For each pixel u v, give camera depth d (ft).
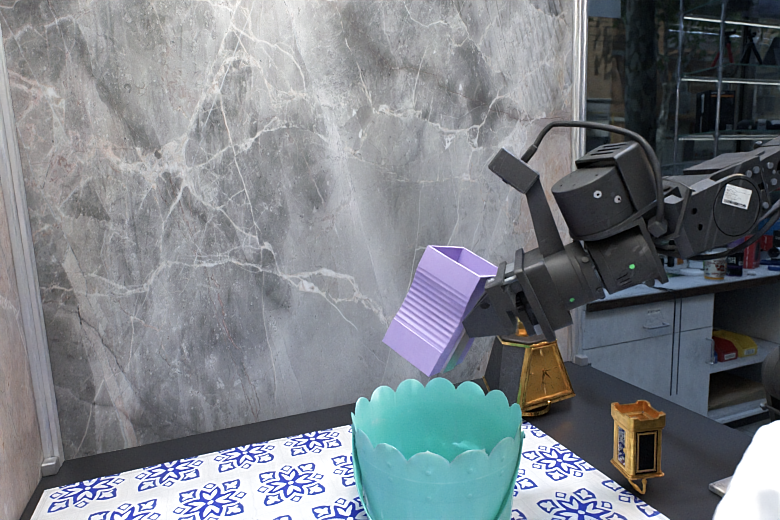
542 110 3.126
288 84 2.558
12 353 2.068
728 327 8.798
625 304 6.082
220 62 2.430
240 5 2.430
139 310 2.441
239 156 2.516
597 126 1.411
